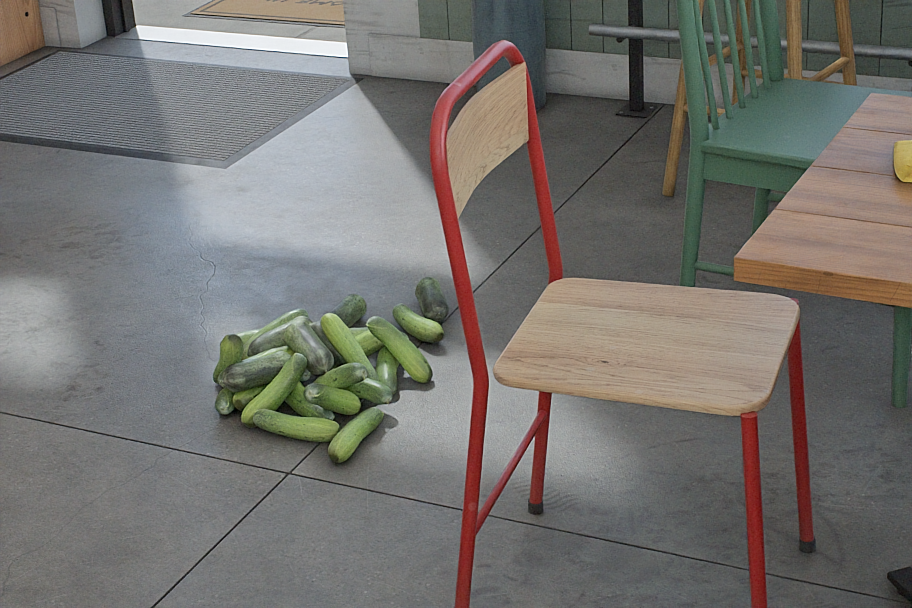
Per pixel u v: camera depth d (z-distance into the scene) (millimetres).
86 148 4495
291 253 3780
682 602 2508
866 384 3078
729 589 2531
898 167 2030
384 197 4054
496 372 2250
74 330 3484
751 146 2958
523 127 2415
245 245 3837
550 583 2573
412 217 3929
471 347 2199
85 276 3732
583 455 2910
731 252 3644
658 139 4305
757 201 3406
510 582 2581
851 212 1954
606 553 2637
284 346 3183
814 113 3094
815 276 1822
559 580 2578
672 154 3902
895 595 2492
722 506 2739
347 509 2798
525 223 3857
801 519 2581
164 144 4476
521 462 2901
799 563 2581
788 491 2767
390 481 2870
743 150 2953
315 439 2989
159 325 3481
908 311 2910
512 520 2741
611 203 3935
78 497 2882
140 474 2940
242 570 2653
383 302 3518
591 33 4318
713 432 2955
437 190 2113
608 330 2340
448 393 3142
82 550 2731
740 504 2741
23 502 2877
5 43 5245
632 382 2200
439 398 3126
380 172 4208
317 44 5240
